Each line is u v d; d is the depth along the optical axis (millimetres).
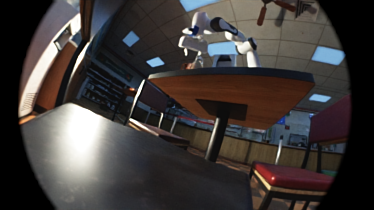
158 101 1017
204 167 176
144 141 224
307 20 653
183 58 4019
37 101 296
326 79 1198
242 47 667
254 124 615
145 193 54
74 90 1271
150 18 2383
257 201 530
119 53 4877
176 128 4523
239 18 1665
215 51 3065
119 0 143
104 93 4770
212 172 154
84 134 86
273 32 1497
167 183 81
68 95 930
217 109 578
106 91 4737
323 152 996
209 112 699
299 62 1643
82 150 57
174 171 118
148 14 2237
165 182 82
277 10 970
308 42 1006
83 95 3458
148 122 5721
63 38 383
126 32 3137
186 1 1669
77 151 50
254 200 556
